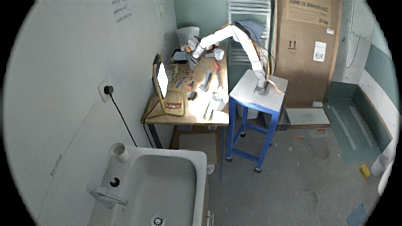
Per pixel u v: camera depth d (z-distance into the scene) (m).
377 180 1.112
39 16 0.284
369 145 1.497
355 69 1.812
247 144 1.799
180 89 1.216
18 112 0.268
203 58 1.548
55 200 0.366
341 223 0.960
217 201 1.378
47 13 0.313
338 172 1.364
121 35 0.797
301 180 1.405
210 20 1.789
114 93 0.787
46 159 0.366
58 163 0.418
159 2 1.264
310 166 1.495
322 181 1.343
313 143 1.694
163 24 1.425
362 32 1.416
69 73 0.478
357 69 1.802
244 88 1.186
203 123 0.973
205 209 0.819
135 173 0.736
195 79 1.295
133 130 0.990
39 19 0.288
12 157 0.232
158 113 1.052
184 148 1.454
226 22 1.786
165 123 1.002
